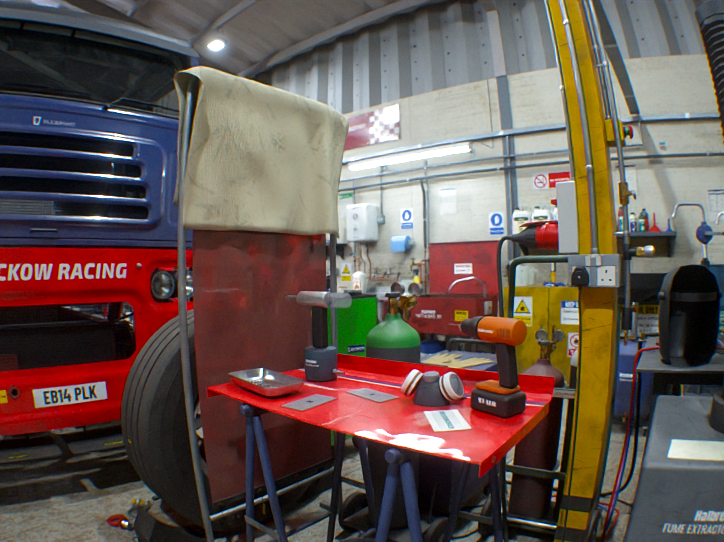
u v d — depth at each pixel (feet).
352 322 8.755
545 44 13.591
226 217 4.934
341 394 4.235
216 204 4.804
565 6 3.630
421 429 3.206
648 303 9.622
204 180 4.673
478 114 15.215
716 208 10.255
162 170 7.461
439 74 16.427
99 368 6.366
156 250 7.294
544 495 5.569
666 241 11.386
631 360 8.621
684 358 3.931
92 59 8.986
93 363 6.282
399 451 2.943
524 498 5.619
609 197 3.615
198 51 21.184
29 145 5.699
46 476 6.182
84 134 6.135
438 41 16.409
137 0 16.463
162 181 7.482
